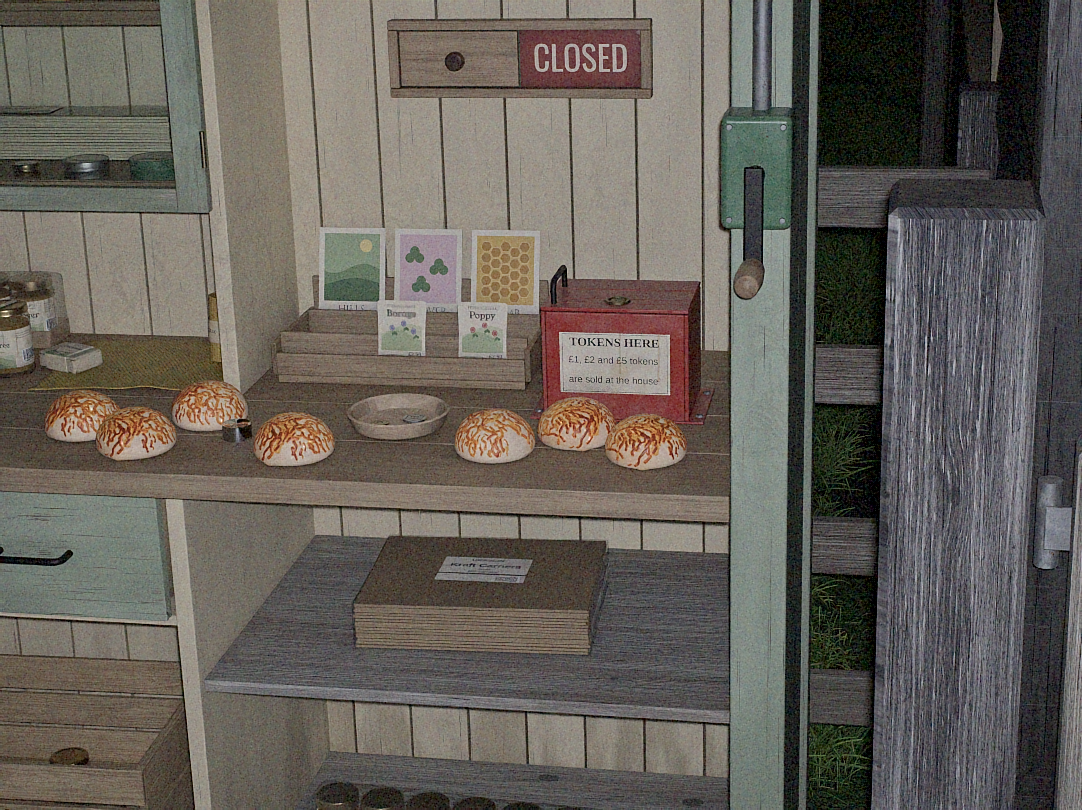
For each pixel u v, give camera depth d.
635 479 2.474
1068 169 1.716
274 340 2.888
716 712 2.589
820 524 3.135
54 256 3.136
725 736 3.192
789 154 2.196
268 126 2.912
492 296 2.983
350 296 3.024
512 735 3.263
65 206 2.763
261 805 2.982
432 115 2.948
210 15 2.660
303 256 3.059
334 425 2.703
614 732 3.226
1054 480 1.714
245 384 2.848
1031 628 1.859
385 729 3.304
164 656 3.338
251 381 2.874
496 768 3.262
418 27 2.882
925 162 7.740
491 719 3.261
